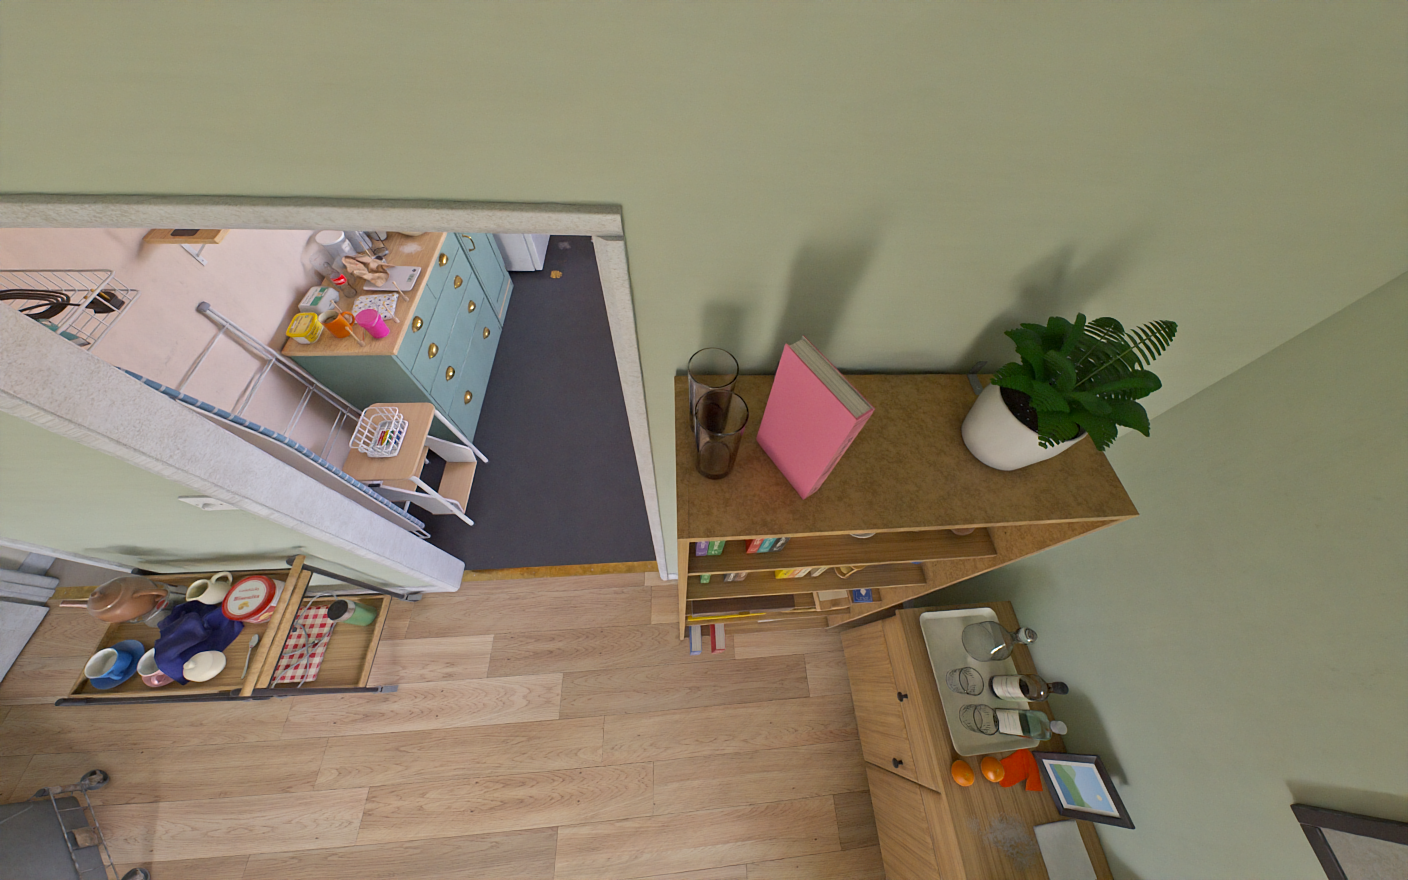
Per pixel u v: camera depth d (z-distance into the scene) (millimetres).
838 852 1786
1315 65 420
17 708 1779
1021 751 1332
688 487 661
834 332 725
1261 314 760
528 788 1811
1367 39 402
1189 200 549
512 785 1811
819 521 651
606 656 2093
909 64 404
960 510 680
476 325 2685
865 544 991
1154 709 1094
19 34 332
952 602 1931
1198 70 420
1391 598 709
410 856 1670
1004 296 679
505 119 420
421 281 2061
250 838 1651
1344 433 763
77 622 1963
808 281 625
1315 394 799
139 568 1450
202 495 1078
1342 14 384
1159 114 455
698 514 640
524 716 1940
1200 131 473
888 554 984
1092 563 1264
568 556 2323
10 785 1653
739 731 1980
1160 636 1080
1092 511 699
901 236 570
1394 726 703
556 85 399
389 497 2059
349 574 1828
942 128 456
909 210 537
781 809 1845
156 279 1356
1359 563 746
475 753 1856
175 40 347
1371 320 727
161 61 357
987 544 1016
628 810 1802
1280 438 851
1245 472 908
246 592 1406
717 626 1863
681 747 1931
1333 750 775
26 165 414
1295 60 416
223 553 1482
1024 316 723
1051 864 1196
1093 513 697
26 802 1443
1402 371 694
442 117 414
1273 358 859
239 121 401
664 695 2030
